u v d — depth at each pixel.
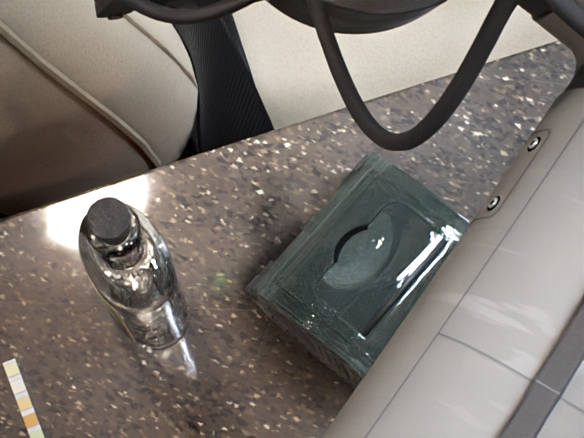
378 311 0.620
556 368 0.272
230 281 0.672
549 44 0.699
